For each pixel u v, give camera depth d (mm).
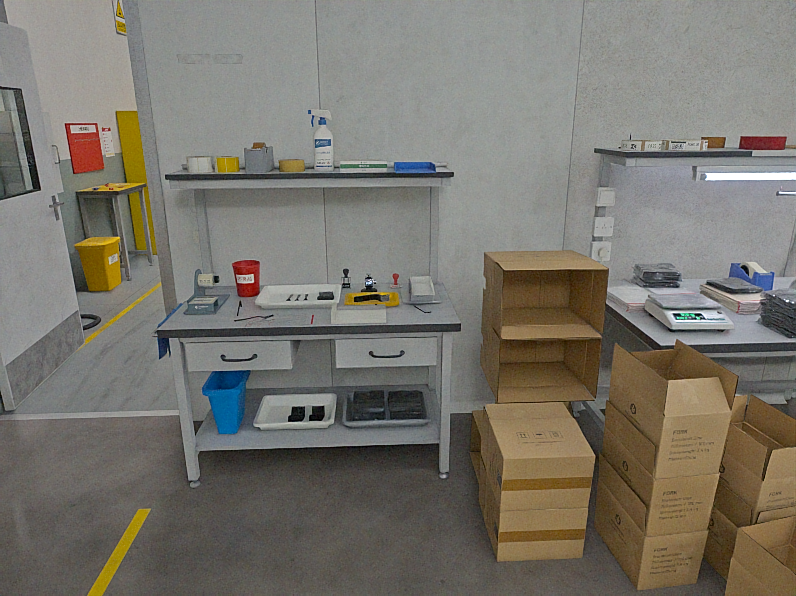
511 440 1952
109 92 6025
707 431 1712
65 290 3725
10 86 3171
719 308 2375
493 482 2024
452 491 2383
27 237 3279
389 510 2269
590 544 2082
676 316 2114
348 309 2318
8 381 3019
